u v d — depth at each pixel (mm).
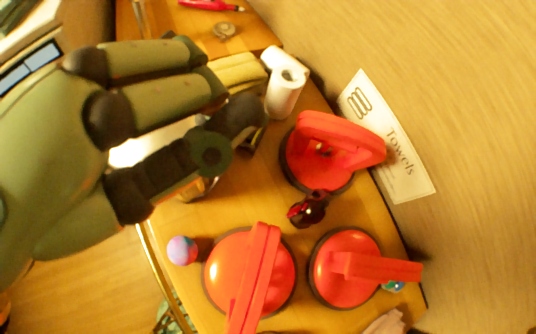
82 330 692
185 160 57
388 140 273
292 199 284
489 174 151
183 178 59
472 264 190
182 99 54
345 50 271
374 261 179
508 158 125
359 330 245
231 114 62
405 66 200
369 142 216
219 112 63
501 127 124
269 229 179
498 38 90
